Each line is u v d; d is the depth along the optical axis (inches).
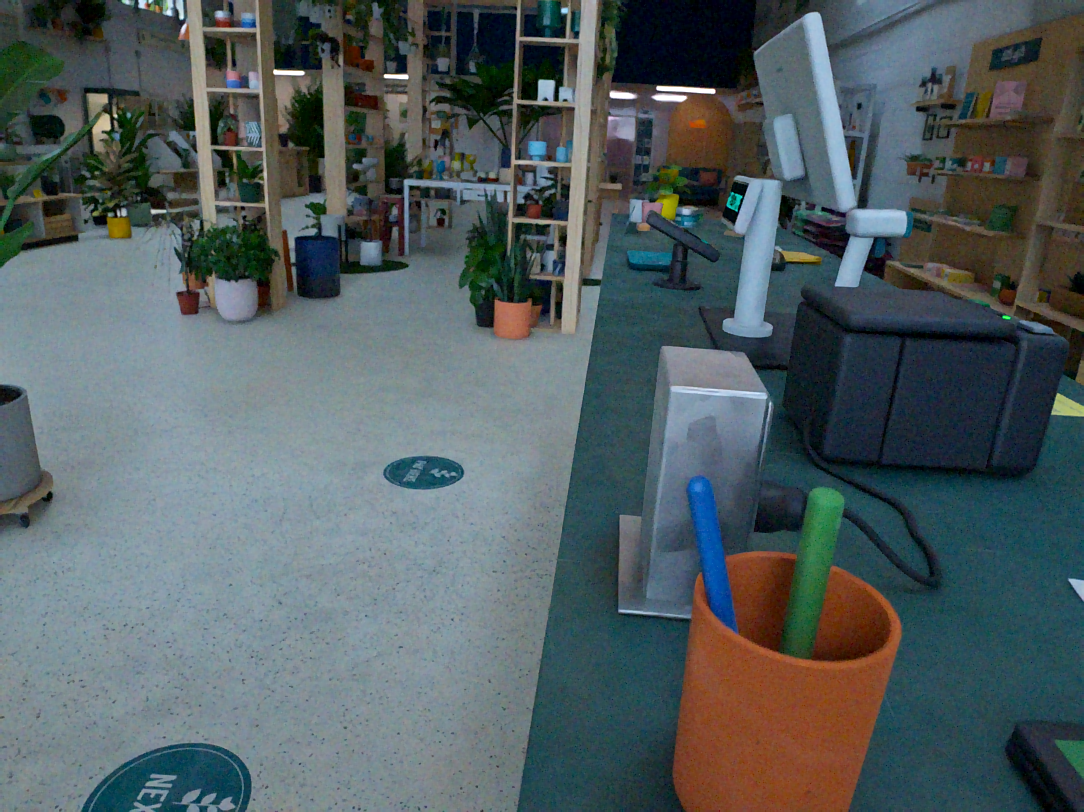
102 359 149.43
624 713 13.96
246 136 183.38
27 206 274.94
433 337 179.20
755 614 12.72
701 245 55.75
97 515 90.01
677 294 54.97
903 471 25.66
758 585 12.55
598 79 247.79
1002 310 154.89
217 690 63.09
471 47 604.97
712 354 18.39
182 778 54.07
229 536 87.31
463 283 187.59
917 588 18.56
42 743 56.11
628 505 22.17
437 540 89.23
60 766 54.20
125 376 140.13
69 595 74.35
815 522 10.50
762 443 15.97
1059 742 12.70
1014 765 13.05
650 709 14.09
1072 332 144.98
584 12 165.29
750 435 15.89
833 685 9.79
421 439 118.68
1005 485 24.94
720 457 16.12
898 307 25.46
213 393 133.78
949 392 24.67
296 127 564.58
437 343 174.19
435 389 142.48
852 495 23.60
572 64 190.14
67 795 51.83
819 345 26.64
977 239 192.51
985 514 22.75
